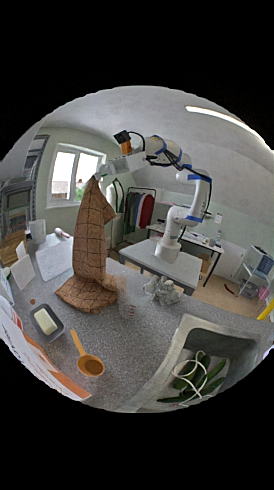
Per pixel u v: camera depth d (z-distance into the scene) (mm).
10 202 539
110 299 300
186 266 547
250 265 1684
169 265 533
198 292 1652
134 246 678
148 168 1913
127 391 83
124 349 195
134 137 1209
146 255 594
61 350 138
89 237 271
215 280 2016
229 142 565
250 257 1656
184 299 377
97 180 246
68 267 430
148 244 744
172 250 544
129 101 294
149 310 320
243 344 171
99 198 268
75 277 381
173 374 197
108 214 313
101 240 301
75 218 1568
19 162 119
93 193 248
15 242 426
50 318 186
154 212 2589
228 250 1926
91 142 1093
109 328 242
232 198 1485
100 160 1542
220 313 309
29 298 224
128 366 153
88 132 913
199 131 667
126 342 214
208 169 1303
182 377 168
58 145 747
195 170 358
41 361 51
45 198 1006
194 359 240
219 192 1577
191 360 238
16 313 130
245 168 799
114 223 2453
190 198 2062
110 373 126
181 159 346
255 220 1401
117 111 486
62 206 1263
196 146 1029
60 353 129
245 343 166
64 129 562
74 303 268
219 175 1272
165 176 1933
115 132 1037
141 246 694
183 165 376
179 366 237
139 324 270
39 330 148
